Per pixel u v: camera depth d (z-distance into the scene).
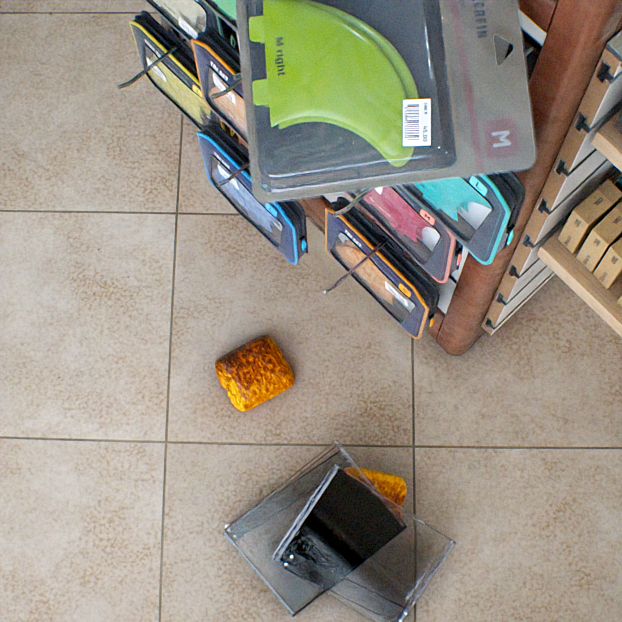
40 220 1.871
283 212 1.580
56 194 1.885
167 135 1.922
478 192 1.127
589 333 1.846
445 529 1.749
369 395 1.806
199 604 1.705
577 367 1.830
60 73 1.949
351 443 1.783
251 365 1.771
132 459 1.765
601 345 1.841
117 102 1.936
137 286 1.844
